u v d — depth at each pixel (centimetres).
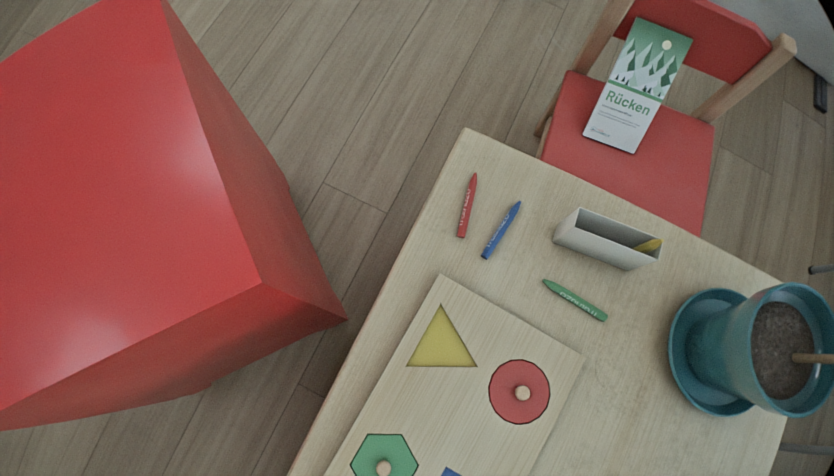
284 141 103.0
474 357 45.2
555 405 43.9
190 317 34.6
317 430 44.4
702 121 74.7
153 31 41.6
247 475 84.6
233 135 54.6
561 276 48.4
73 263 35.5
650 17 60.5
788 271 94.9
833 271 87.3
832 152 103.4
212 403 88.1
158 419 87.1
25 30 114.0
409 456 42.7
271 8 113.1
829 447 66.9
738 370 35.1
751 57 58.4
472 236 49.6
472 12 112.5
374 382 45.6
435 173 100.9
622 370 45.8
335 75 107.5
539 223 50.0
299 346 91.1
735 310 38.6
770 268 95.2
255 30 111.3
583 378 45.6
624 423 44.4
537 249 49.2
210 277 35.2
